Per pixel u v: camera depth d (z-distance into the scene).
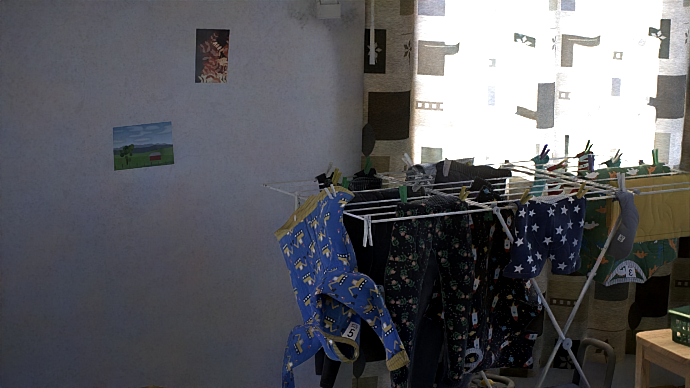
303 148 4.390
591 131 4.798
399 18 4.361
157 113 4.145
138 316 4.214
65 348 4.121
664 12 4.886
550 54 4.657
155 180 4.174
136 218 4.164
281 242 3.749
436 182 3.987
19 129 3.959
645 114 4.963
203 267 4.290
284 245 3.733
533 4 4.618
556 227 3.654
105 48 4.040
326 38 4.369
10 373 4.055
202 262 4.286
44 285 4.062
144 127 4.130
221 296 4.334
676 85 4.930
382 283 3.783
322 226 3.579
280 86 4.320
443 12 4.442
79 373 4.154
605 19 4.805
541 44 4.640
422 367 4.060
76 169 4.054
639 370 4.619
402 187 3.561
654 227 4.015
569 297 4.899
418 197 3.724
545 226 3.648
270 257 4.393
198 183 4.240
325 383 3.914
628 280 4.180
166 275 4.237
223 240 4.308
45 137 3.997
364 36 4.365
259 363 4.432
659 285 5.067
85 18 4.000
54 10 3.954
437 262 3.609
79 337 4.137
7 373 4.050
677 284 5.175
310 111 4.382
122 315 4.190
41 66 3.961
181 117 4.182
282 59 4.309
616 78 4.837
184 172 4.214
